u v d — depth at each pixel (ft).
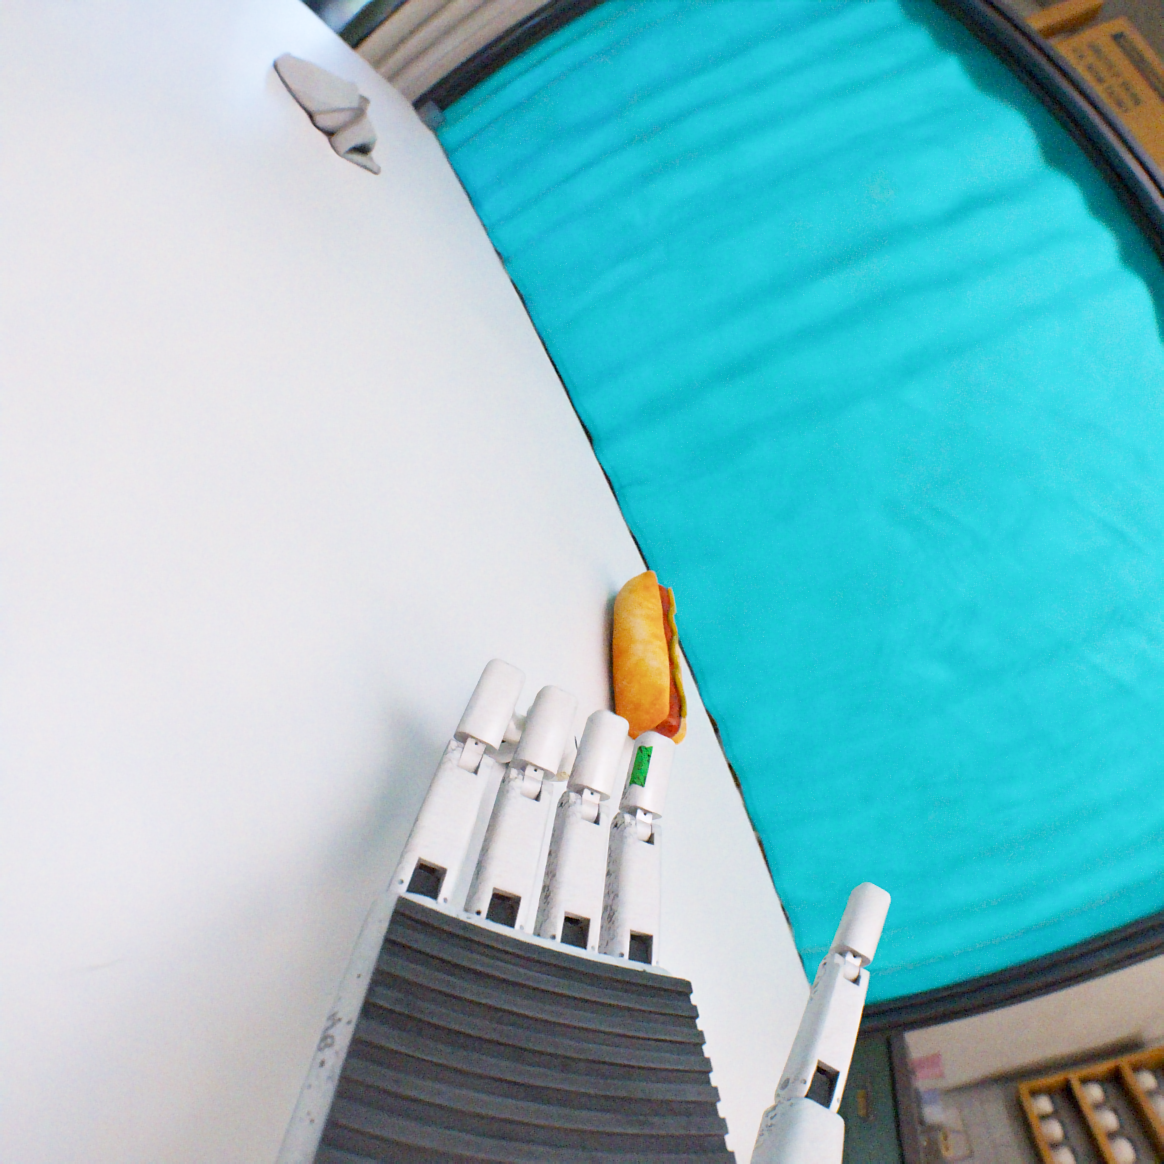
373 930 0.252
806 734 1.711
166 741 0.318
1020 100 0.981
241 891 0.316
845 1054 0.269
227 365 0.507
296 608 0.504
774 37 1.316
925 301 1.338
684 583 1.838
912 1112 2.012
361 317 0.827
